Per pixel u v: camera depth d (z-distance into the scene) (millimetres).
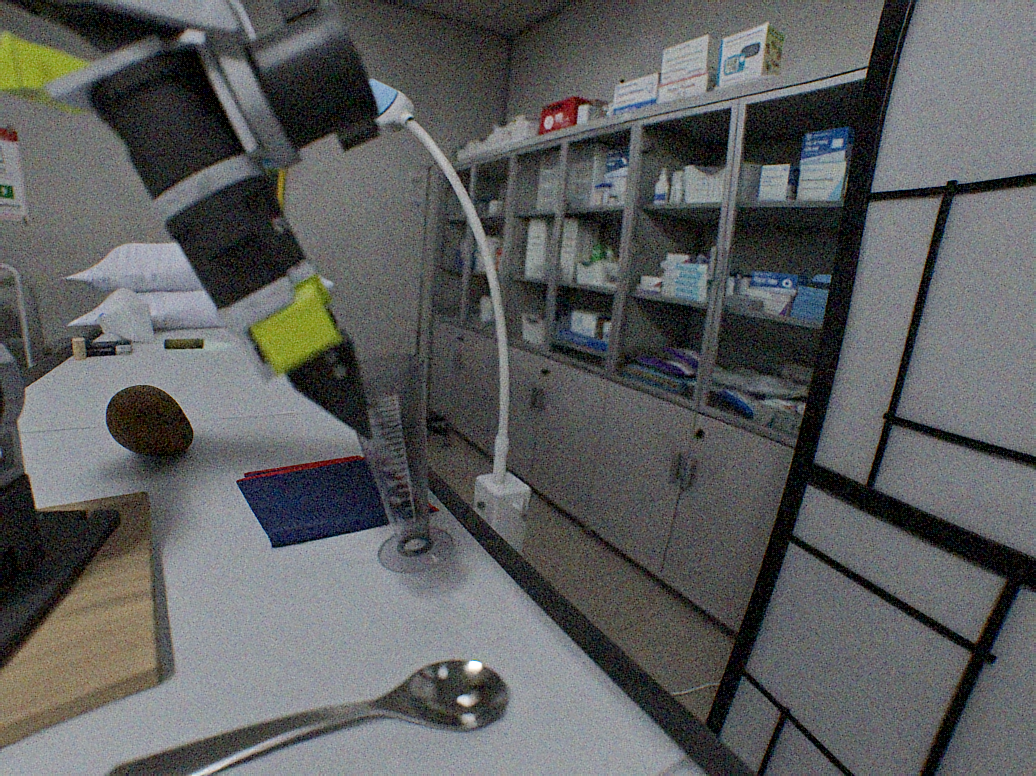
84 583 266
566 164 1993
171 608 276
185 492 420
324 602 305
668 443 1614
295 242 233
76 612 244
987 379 471
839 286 627
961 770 496
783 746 695
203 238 192
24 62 164
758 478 1317
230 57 174
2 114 1923
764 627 748
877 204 576
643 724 230
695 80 1423
